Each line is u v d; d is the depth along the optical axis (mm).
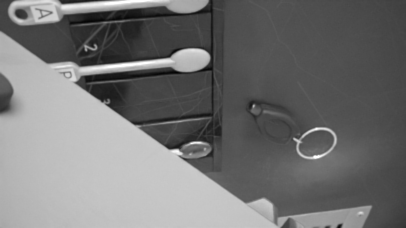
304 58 225
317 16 208
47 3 166
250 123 252
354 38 221
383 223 364
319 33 215
